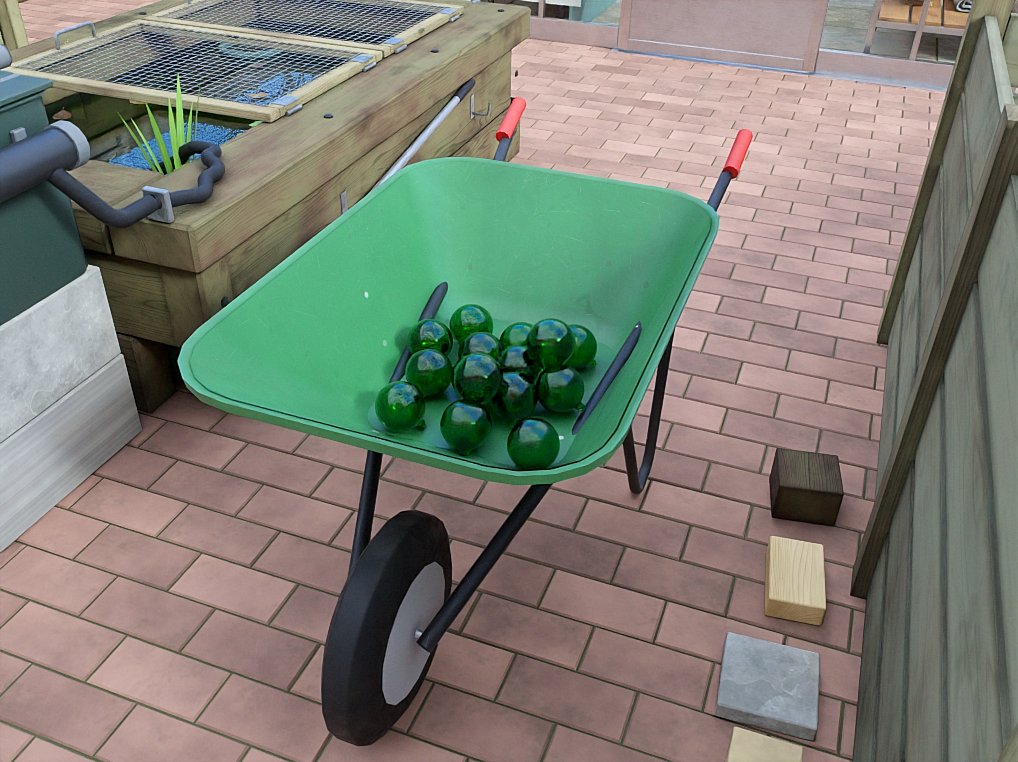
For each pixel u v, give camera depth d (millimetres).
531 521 1807
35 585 1649
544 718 1451
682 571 1706
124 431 1954
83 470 1863
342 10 3144
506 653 1548
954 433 1177
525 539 1767
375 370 1586
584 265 1744
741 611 1631
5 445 1659
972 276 1292
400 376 1610
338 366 1507
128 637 1560
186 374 1186
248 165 1941
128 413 1953
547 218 1761
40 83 1552
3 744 1392
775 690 1458
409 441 1453
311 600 1634
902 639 1203
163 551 1723
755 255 2754
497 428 1500
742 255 2753
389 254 1668
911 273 2154
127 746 1393
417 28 2764
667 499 1867
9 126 1520
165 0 3084
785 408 2127
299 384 1417
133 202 1649
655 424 1890
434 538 1361
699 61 4378
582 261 1745
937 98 3997
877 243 2834
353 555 1419
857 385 2212
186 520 1791
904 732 1071
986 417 1038
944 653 966
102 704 1452
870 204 3072
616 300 1728
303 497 1851
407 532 1298
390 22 2807
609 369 1599
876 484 1875
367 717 1267
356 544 1428
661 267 1680
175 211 1751
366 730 1285
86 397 1825
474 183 1798
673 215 1682
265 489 1868
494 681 1502
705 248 1508
